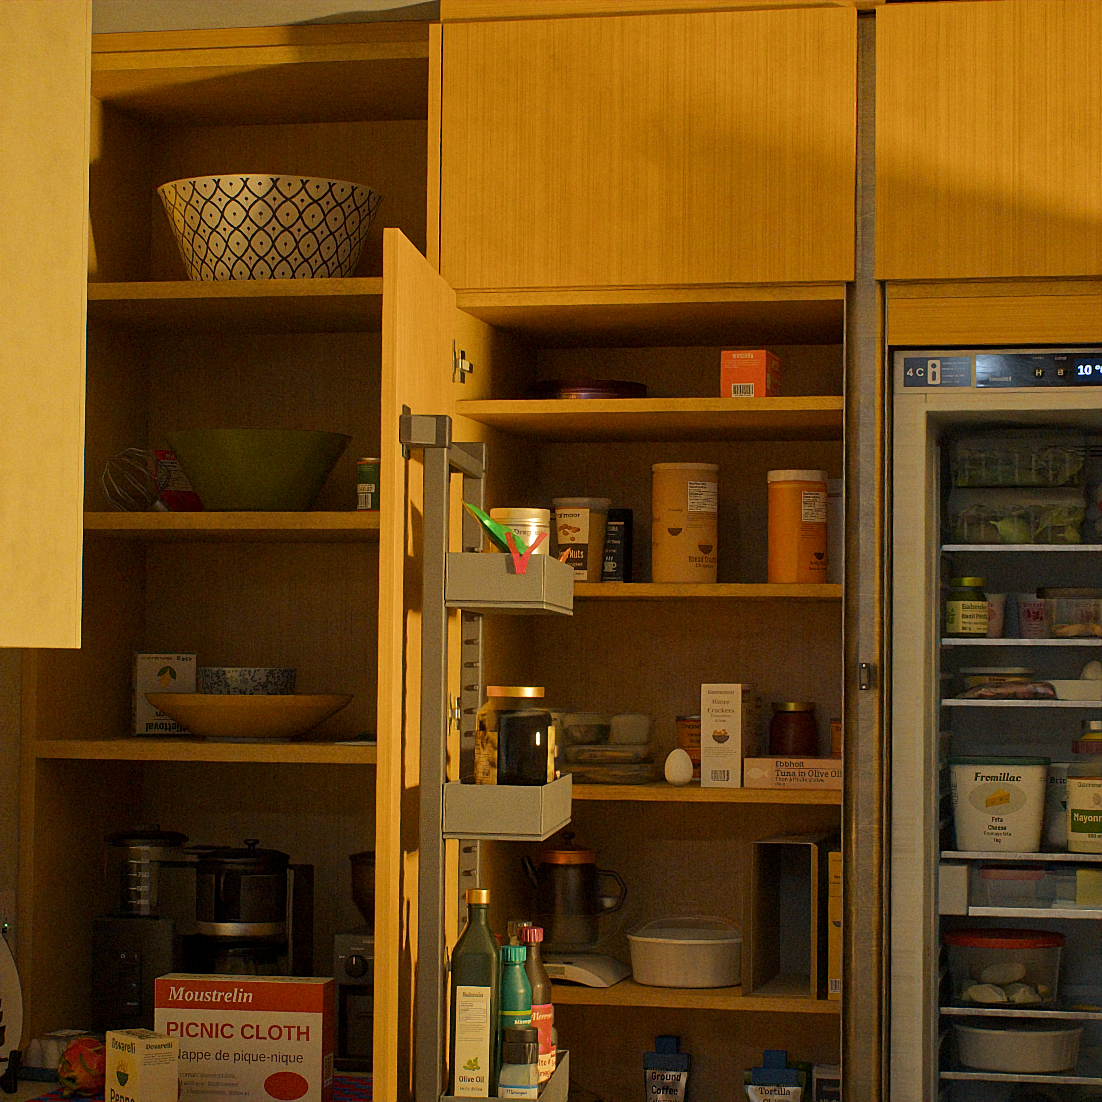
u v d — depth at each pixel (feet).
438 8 13.539
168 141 15.589
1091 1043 14.015
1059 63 12.614
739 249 12.895
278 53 13.883
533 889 14.841
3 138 10.923
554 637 14.880
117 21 13.880
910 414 12.890
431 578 11.409
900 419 12.899
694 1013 14.621
